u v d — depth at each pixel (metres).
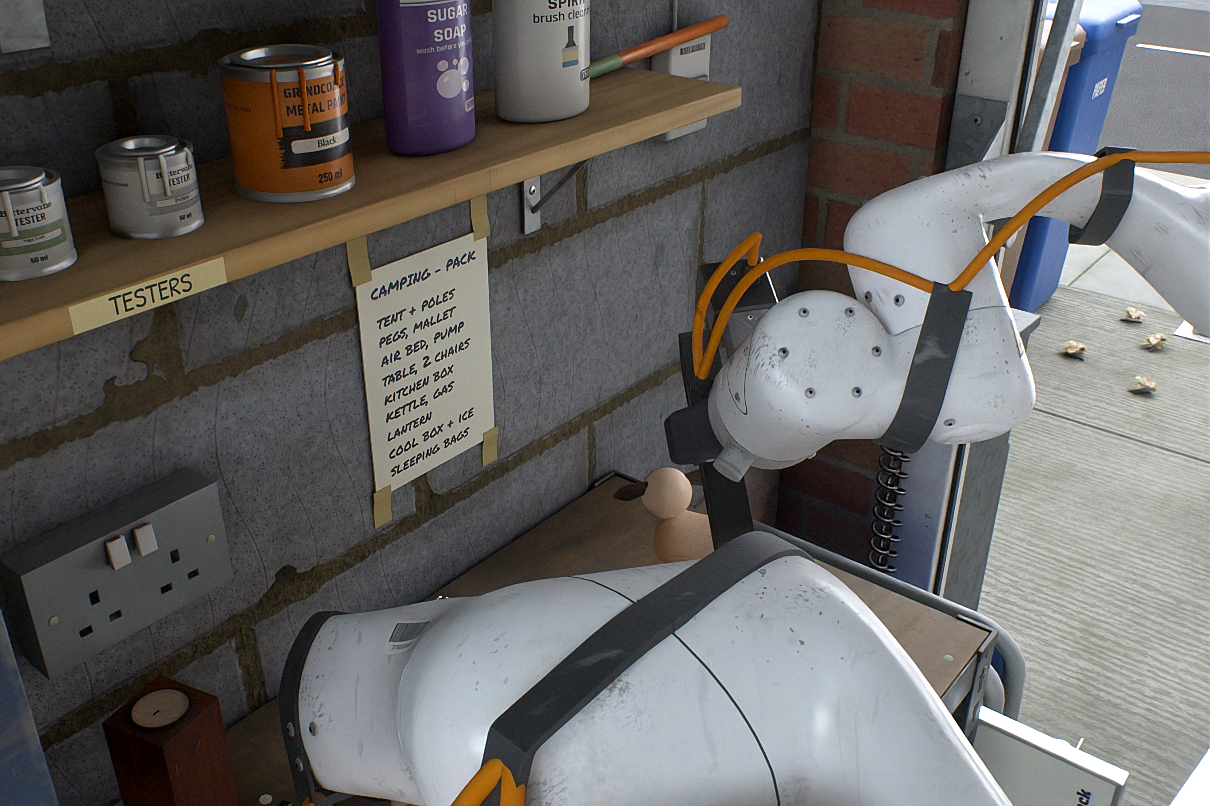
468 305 1.040
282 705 0.505
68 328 0.574
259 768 0.914
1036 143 1.260
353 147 0.820
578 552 1.176
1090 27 3.332
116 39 0.714
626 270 1.225
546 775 0.304
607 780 0.306
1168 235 0.587
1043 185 0.606
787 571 0.344
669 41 1.094
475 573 1.143
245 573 0.929
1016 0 1.270
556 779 0.304
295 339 0.898
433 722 0.313
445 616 0.414
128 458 0.811
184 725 0.793
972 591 2.172
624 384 1.288
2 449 0.735
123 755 0.800
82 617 0.777
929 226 0.599
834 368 0.578
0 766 0.276
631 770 0.307
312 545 0.979
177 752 0.789
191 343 0.824
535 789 0.304
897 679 0.310
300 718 0.493
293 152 0.698
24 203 0.583
